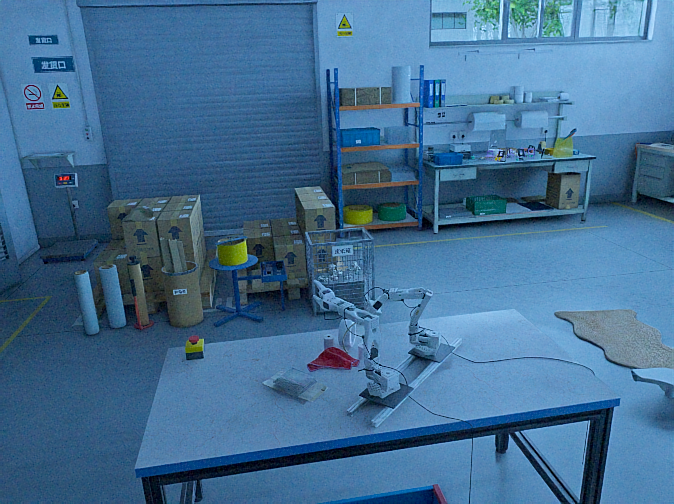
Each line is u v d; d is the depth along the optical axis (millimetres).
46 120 5820
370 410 1706
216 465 1530
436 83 6130
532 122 6526
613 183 7242
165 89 5894
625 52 6702
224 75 5958
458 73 6427
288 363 2009
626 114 6963
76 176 5955
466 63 6406
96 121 5908
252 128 6174
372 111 6391
